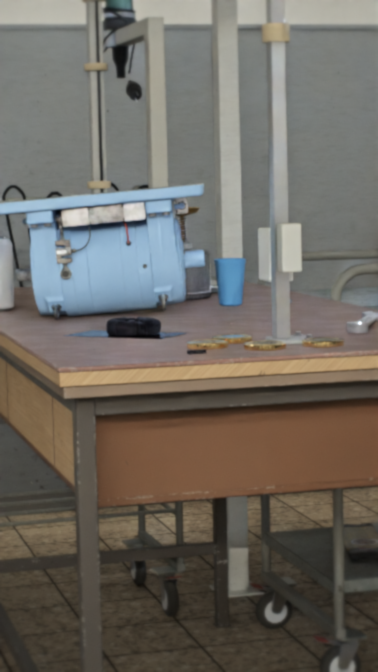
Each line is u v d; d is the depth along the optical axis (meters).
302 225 5.810
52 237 3.089
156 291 3.110
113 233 3.113
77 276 3.092
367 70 5.819
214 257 5.733
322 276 5.849
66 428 2.764
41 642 4.089
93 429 2.463
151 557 4.125
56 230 3.129
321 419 2.683
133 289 3.104
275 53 2.576
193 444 2.628
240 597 4.475
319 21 5.753
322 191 5.818
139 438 2.602
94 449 2.467
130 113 5.602
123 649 4.013
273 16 2.569
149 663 3.894
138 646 4.036
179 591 4.554
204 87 5.663
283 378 2.465
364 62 5.813
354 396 2.577
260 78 5.715
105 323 3.029
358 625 4.174
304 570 3.842
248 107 5.713
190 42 5.634
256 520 5.448
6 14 5.454
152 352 2.529
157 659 3.924
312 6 5.740
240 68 5.692
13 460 5.610
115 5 4.087
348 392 2.573
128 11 4.098
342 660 3.660
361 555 3.819
